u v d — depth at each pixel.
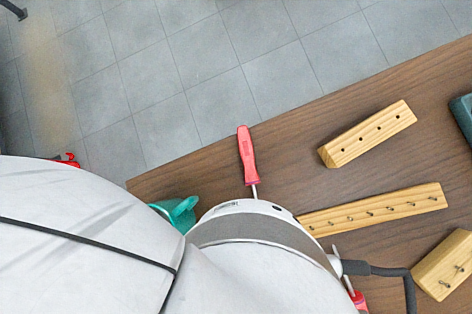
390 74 0.326
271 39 1.245
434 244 0.295
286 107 1.192
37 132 1.425
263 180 0.338
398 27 1.145
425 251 0.295
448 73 0.314
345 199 0.317
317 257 0.064
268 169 0.339
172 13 1.362
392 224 0.305
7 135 1.459
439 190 0.290
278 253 0.056
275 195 0.333
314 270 0.055
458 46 0.315
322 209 0.321
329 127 0.331
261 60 1.241
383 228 0.306
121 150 1.317
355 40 1.172
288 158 0.336
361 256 0.306
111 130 1.342
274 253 0.056
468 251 0.269
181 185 0.358
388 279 0.299
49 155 1.393
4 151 1.269
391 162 0.313
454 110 0.301
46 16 1.513
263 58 1.240
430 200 0.290
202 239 0.068
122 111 1.344
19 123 1.454
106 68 1.395
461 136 0.303
